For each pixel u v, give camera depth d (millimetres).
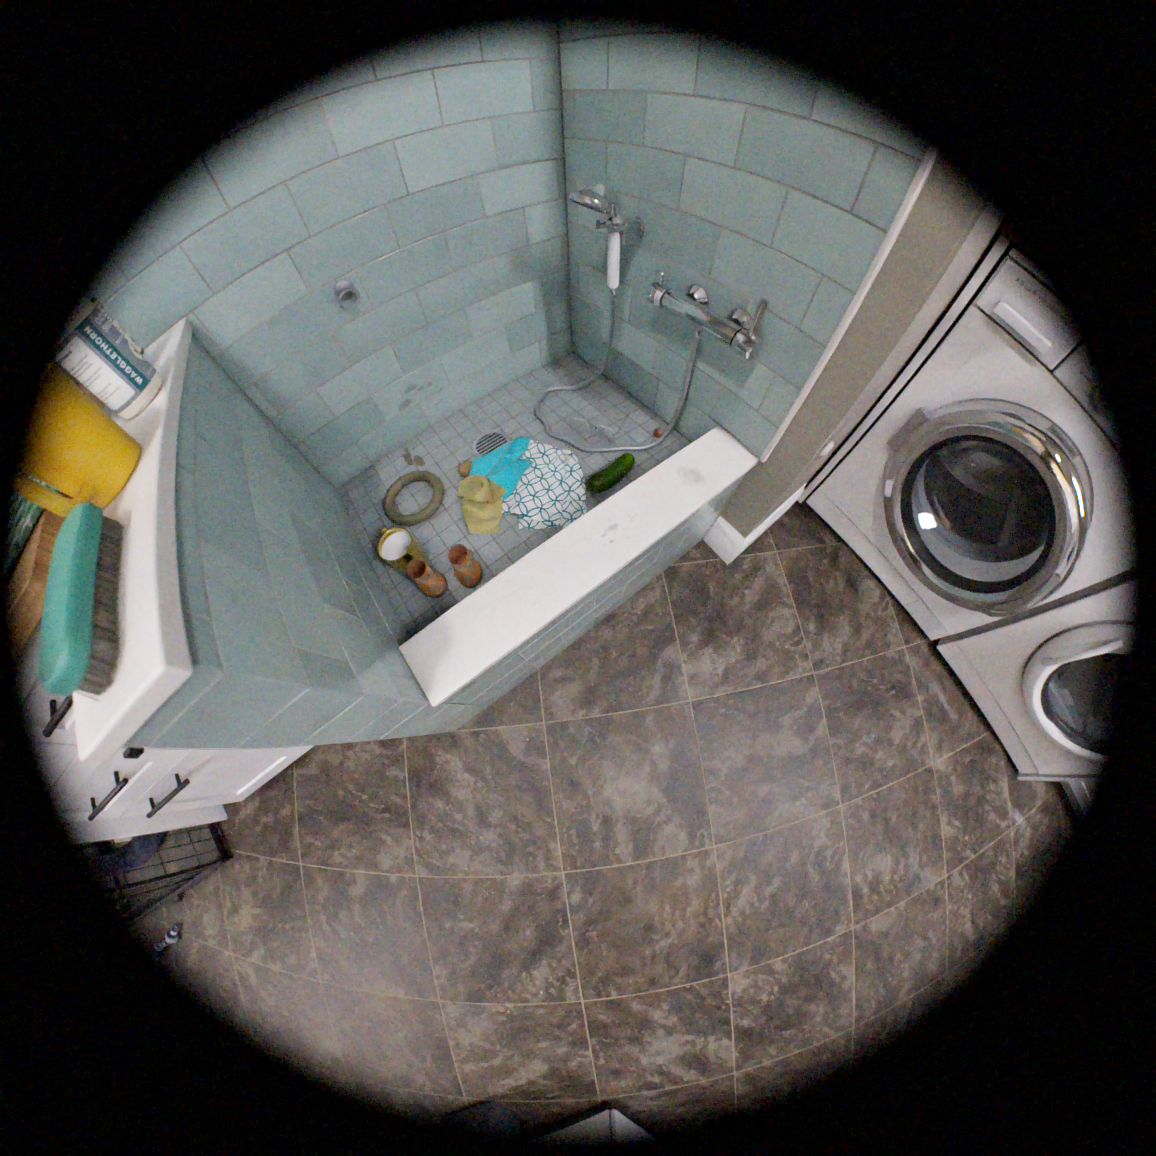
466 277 651
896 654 935
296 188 321
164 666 140
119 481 191
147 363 230
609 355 907
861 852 727
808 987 583
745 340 499
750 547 1091
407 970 656
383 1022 577
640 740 897
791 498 999
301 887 734
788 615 1003
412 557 711
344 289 506
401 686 501
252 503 377
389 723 518
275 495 461
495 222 576
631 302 710
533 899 748
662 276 546
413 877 767
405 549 782
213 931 631
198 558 227
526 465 844
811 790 813
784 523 1120
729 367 630
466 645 594
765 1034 535
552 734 911
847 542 1059
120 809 371
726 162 336
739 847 774
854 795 793
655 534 659
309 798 841
